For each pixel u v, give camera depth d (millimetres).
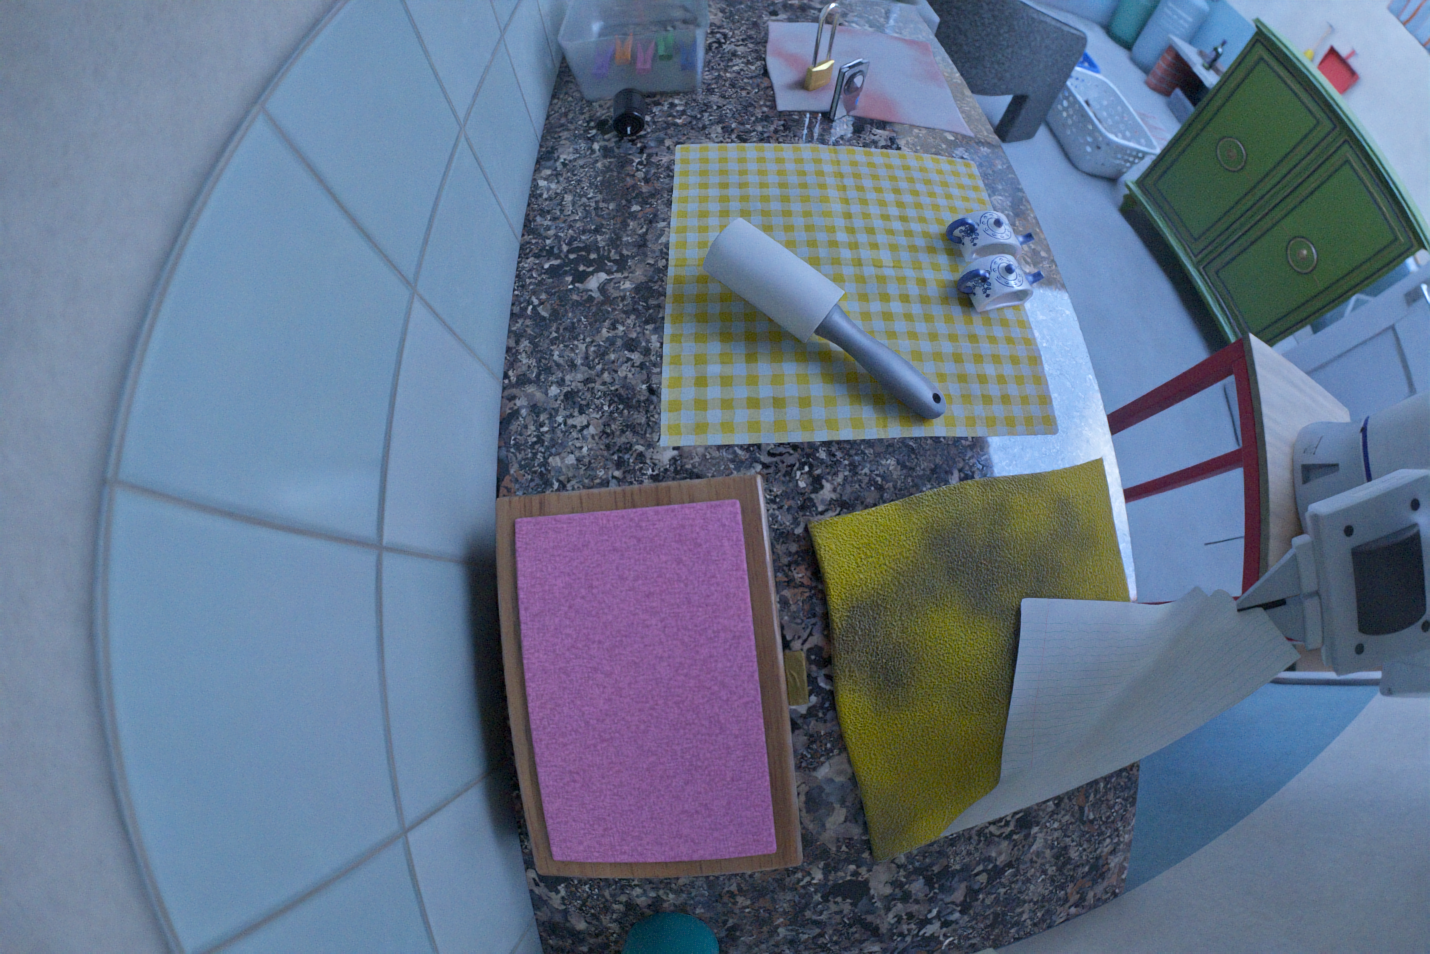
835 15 408
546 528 279
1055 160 1673
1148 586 1230
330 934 103
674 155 468
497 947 218
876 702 338
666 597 271
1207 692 166
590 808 239
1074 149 1621
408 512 248
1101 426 399
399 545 235
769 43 530
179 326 97
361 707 179
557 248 436
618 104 449
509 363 406
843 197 454
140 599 78
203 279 105
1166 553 1256
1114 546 366
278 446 150
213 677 101
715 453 388
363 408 210
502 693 339
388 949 129
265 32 101
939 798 317
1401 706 222
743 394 399
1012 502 376
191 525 104
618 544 278
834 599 355
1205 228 1241
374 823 161
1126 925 234
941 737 330
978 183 468
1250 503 409
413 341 257
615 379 402
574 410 395
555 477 382
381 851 158
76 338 60
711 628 267
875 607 355
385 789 178
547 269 430
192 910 51
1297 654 131
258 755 111
